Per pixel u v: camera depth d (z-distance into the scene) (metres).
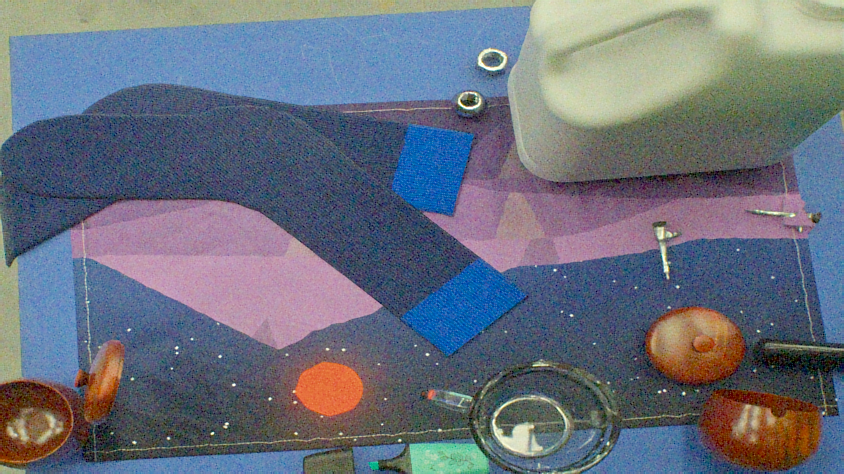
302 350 0.938
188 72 0.989
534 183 0.965
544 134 0.856
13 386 0.909
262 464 0.920
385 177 0.963
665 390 0.928
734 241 0.953
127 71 0.989
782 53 0.725
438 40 0.993
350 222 0.955
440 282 0.944
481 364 0.934
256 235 0.958
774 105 0.781
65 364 0.938
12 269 1.793
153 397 0.931
